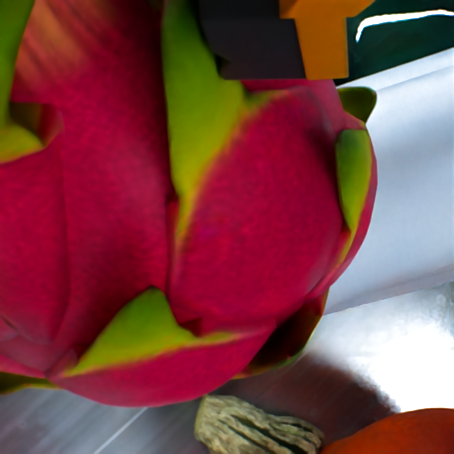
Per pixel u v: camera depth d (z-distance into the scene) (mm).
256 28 80
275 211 112
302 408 432
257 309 125
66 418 374
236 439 381
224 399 391
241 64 87
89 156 97
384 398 457
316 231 122
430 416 364
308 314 154
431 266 357
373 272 347
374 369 454
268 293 122
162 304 98
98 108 94
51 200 97
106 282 108
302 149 115
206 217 105
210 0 78
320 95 130
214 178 103
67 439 374
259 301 123
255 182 107
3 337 116
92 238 103
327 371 439
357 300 385
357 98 162
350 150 117
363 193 133
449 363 478
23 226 97
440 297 475
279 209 112
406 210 337
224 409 387
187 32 82
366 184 135
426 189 333
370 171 138
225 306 119
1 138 76
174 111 88
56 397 372
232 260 111
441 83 299
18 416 364
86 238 103
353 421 447
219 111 96
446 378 477
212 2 78
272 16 78
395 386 460
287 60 87
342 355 444
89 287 108
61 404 373
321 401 438
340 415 443
